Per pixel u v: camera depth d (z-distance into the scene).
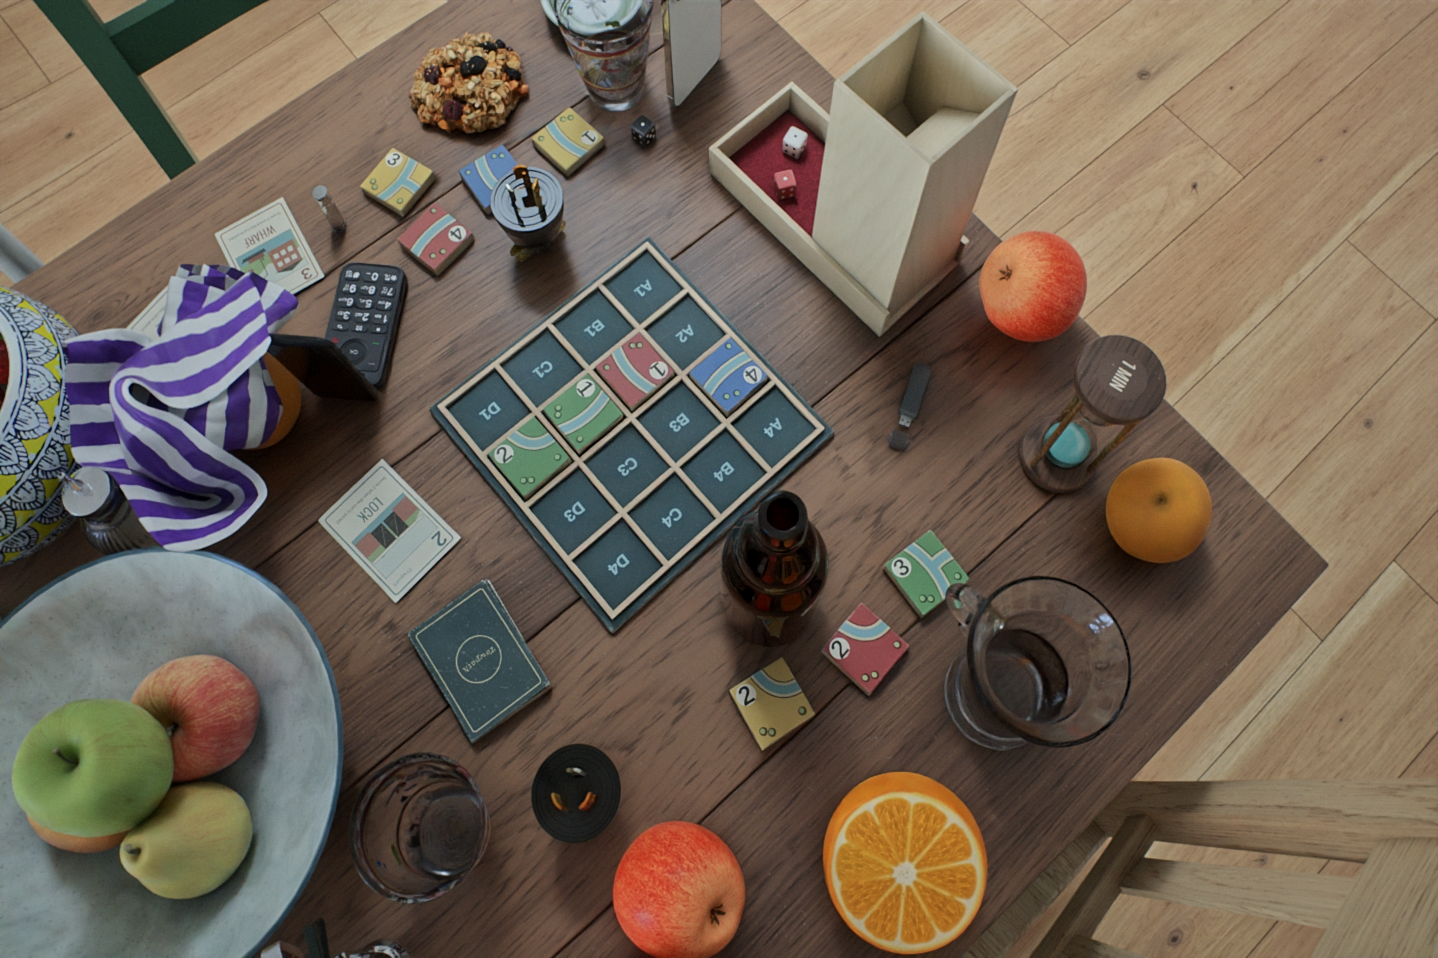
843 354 0.766
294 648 0.629
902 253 0.680
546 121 0.840
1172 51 1.816
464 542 0.712
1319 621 1.449
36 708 0.625
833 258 0.761
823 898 0.632
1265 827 0.651
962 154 0.624
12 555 0.640
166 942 0.583
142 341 0.673
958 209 0.701
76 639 0.633
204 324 0.666
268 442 0.708
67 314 0.775
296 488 0.726
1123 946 1.298
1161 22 1.840
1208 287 1.643
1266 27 1.840
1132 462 0.735
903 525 0.718
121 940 0.584
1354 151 1.743
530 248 0.784
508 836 0.644
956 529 0.717
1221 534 0.716
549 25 0.876
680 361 0.756
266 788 0.643
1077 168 1.723
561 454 0.719
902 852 0.574
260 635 0.643
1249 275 1.652
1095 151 1.736
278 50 1.809
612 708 0.672
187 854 0.561
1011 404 0.751
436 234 0.789
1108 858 0.810
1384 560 1.482
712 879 0.567
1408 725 1.397
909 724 0.669
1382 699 1.409
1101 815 0.895
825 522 0.718
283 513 0.719
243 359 0.645
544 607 0.696
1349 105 1.778
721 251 0.797
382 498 0.722
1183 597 0.700
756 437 0.735
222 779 0.645
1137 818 0.817
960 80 0.646
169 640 0.653
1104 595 0.701
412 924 0.625
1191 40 1.826
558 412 0.730
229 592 0.635
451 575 0.704
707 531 0.705
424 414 0.747
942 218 0.688
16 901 0.584
